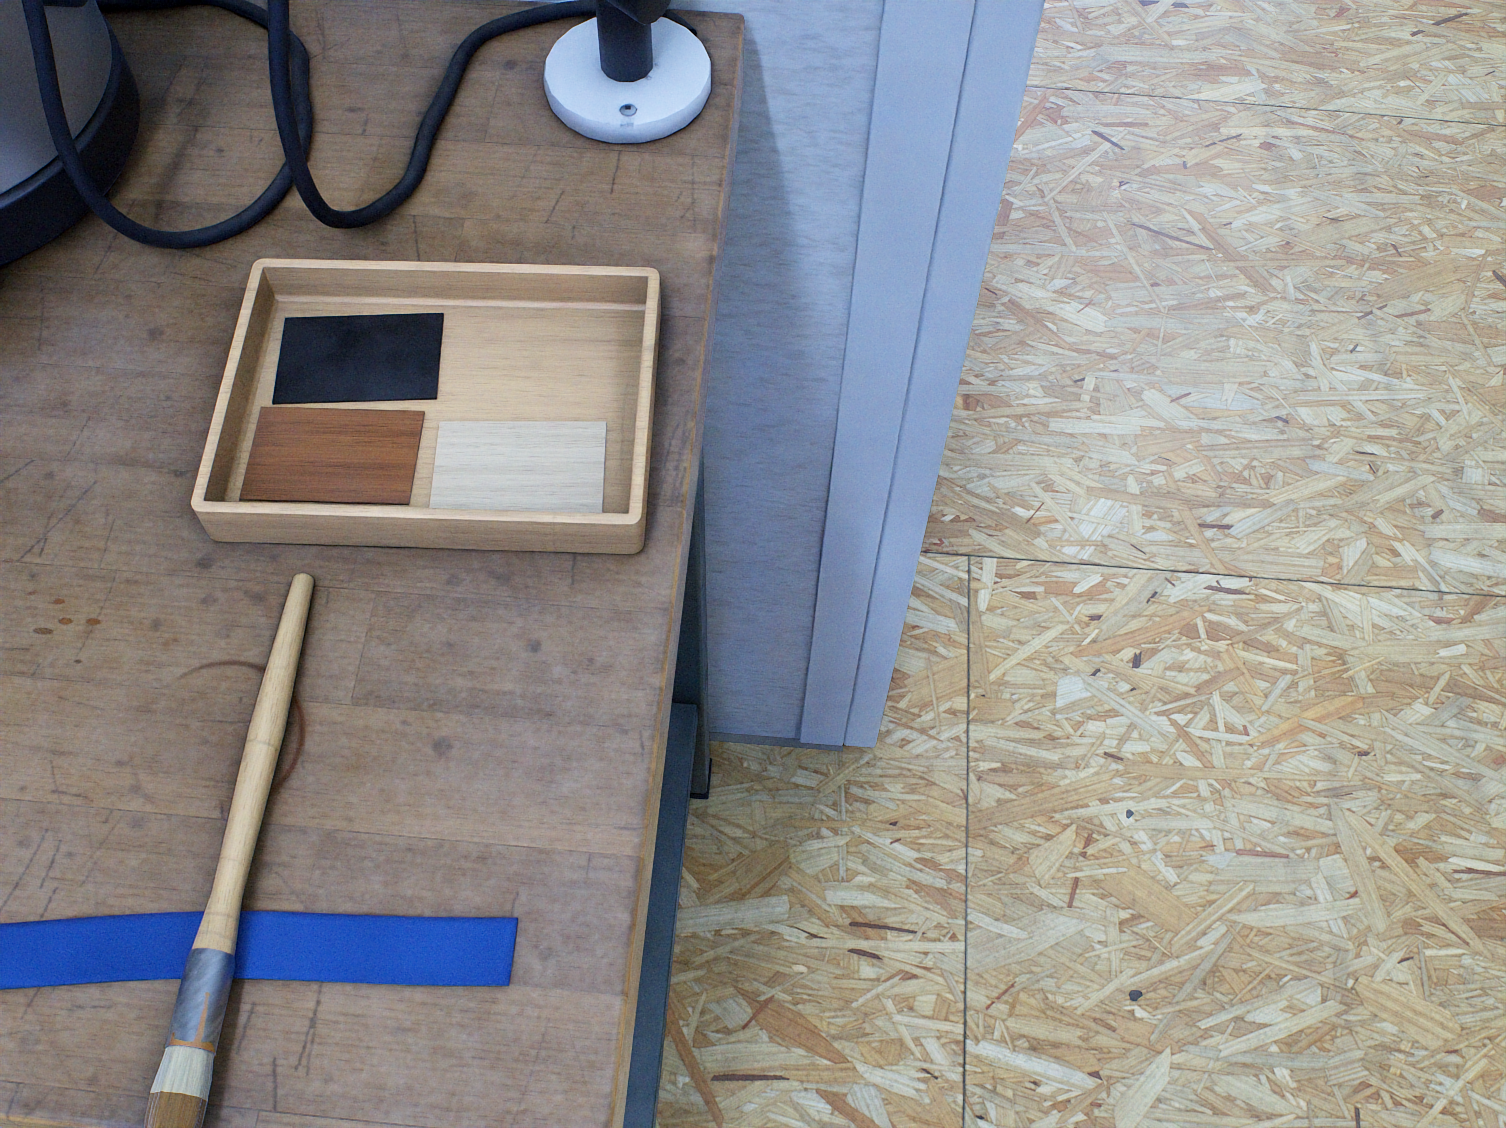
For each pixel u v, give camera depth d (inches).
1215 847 51.28
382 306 21.54
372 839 17.63
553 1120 16.04
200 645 18.91
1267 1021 48.25
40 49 18.92
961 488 58.68
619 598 19.31
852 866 50.85
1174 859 51.05
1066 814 51.86
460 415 20.57
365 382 20.79
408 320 21.36
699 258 22.26
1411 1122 46.62
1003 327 62.81
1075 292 63.84
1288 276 64.47
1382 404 61.02
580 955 16.96
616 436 20.41
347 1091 16.16
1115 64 71.15
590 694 18.62
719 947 49.39
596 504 19.80
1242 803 52.11
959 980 48.89
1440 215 66.47
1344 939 49.65
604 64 23.37
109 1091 16.11
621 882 17.40
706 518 40.57
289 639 18.58
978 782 52.44
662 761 19.32
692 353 21.35
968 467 59.19
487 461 20.13
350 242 22.37
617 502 19.87
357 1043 16.42
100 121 21.88
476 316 21.46
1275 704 54.06
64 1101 16.04
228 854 17.01
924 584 56.47
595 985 16.79
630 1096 39.27
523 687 18.66
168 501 20.00
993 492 58.60
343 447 20.23
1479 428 60.46
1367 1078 47.32
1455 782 52.55
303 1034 16.46
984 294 63.72
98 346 21.33
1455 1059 47.62
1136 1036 48.00
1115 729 53.51
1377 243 65.54
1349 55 71.80
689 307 21.78
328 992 16.70
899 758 52.87
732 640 46.86
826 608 44.16
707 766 50.89
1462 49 72.21
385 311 21.49
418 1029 16.51
